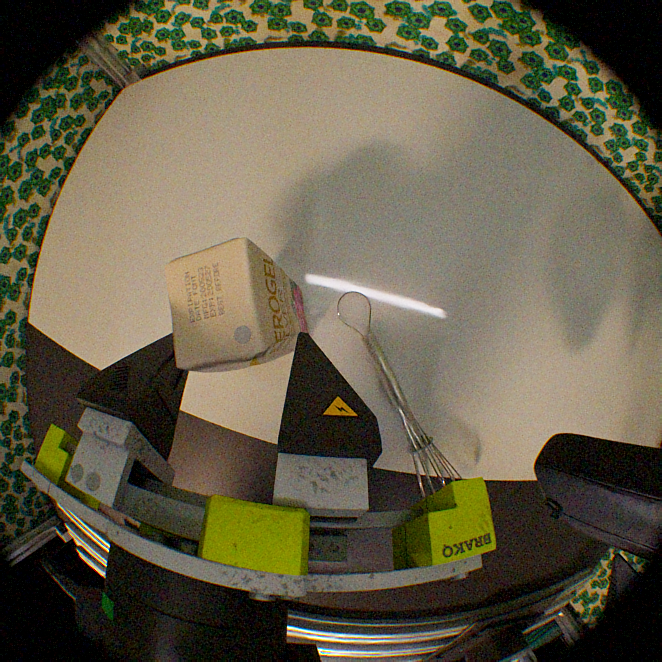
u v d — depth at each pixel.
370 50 0.171
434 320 0.176
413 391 0.178
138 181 0.185
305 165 0.177
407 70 0.168
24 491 0.156
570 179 0.162
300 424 0.067
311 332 0.180
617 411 0.166
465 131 0.169
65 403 0.200
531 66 0.103
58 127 0.122
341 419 0.071
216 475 0.190
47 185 0.166
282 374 0.182
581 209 0.163
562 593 0.148
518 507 0.178
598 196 0.159
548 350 0.171
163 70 0.184
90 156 0.189
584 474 0.052
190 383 0.186
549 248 0.168
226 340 0.078
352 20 0.131
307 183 0.177
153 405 0.074
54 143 0.135
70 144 0.167
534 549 0.177
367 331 0.178
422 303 0.176
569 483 0.060
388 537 0.185
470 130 0.168
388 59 0.168
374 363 0.169
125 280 0.187
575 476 0.056
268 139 0.178
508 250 0.171
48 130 0.107
